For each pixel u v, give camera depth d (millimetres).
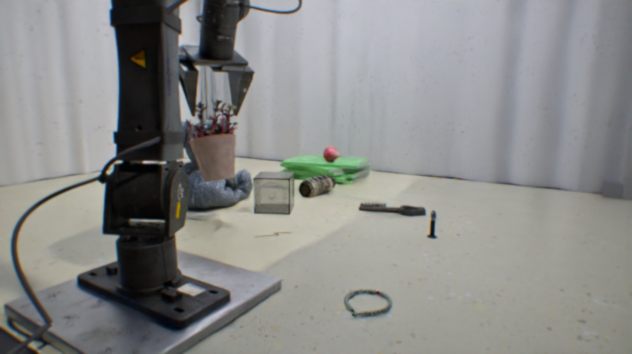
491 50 1117
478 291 496
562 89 1059
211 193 845
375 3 1271
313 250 632
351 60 1353
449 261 590
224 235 699
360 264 578
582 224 771
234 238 684
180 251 586
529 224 770
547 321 426
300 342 389
